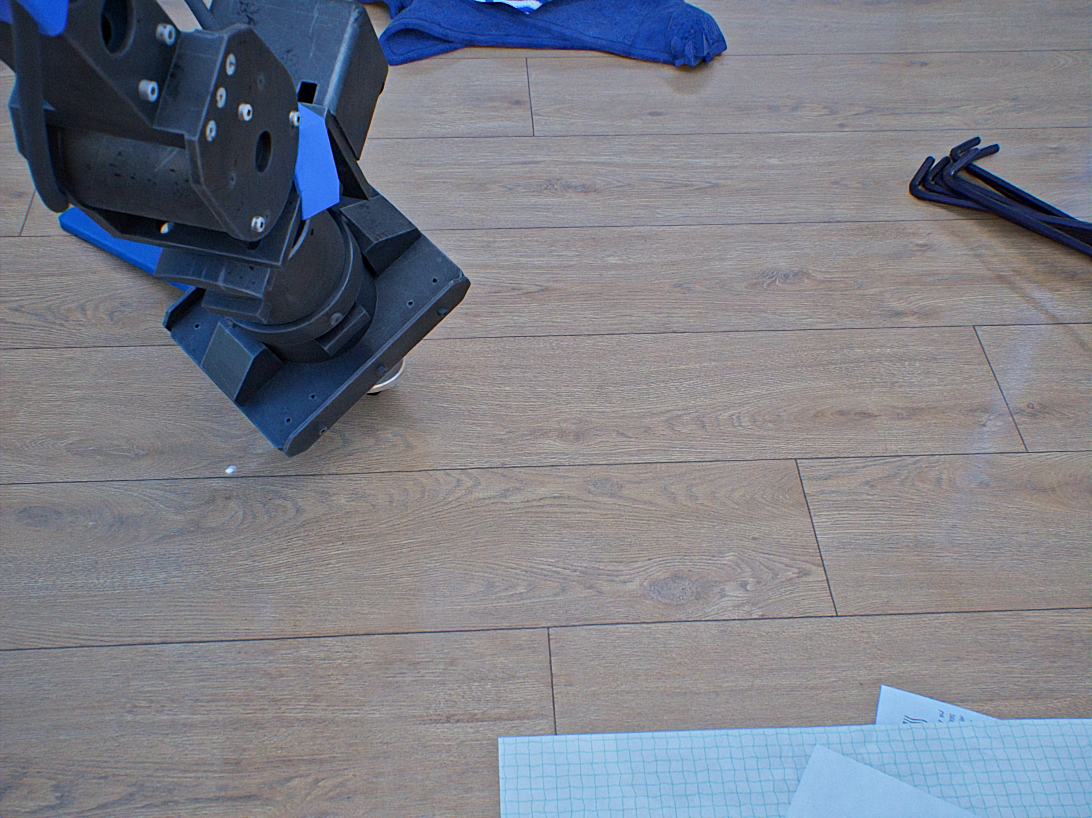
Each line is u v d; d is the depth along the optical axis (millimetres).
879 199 787
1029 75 889
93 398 655
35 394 655
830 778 519
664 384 672
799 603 579
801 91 868
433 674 548
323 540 596
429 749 524
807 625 571
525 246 748
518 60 886
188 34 399
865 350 694
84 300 705
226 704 536
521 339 693
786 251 751
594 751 525
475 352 685
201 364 585
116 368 670
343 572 584
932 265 745
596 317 707
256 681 544
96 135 420
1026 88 877
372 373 584
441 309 588
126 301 706
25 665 546
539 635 563
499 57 888
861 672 555
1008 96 870
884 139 832
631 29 902
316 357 582
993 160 818
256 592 575
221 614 566
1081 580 592
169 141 401
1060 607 581
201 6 477
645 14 911
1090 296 730
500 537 600
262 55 424
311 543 595
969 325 710
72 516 602
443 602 574
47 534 594
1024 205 765
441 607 572
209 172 403
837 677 553
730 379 676
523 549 595
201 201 423
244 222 436
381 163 800
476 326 699
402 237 587
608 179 795
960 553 601
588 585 582
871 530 609
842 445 646
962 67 894
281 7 507
